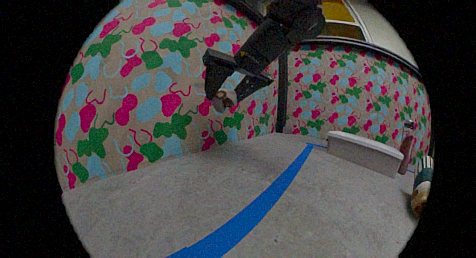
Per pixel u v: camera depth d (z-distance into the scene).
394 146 0.227
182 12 0.122
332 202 0.115
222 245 0.073
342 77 0.361
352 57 0.282
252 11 0.234
